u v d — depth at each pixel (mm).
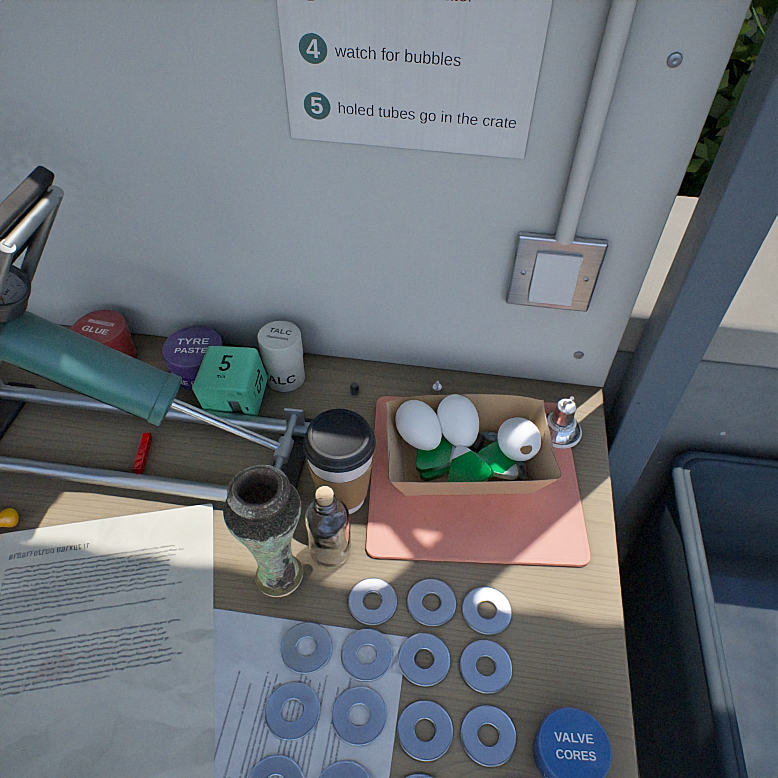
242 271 719
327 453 574
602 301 680
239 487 492
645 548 920
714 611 699
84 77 578
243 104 576
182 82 569
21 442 705
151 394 599
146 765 502
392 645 567
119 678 544
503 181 596
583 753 491
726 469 832
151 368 612
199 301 762
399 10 500
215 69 556
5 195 687
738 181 520
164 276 740
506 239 641
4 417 717
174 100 582
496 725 525
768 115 480
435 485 629
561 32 498
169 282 746
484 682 547
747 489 856
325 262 693
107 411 721
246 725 523
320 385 769
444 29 506
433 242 655
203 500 661
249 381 692
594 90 510
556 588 606
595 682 551
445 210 626
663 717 783
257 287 733
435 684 547
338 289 718
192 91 574
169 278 741
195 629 573
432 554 622
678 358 666
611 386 812
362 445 579
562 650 568
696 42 490
